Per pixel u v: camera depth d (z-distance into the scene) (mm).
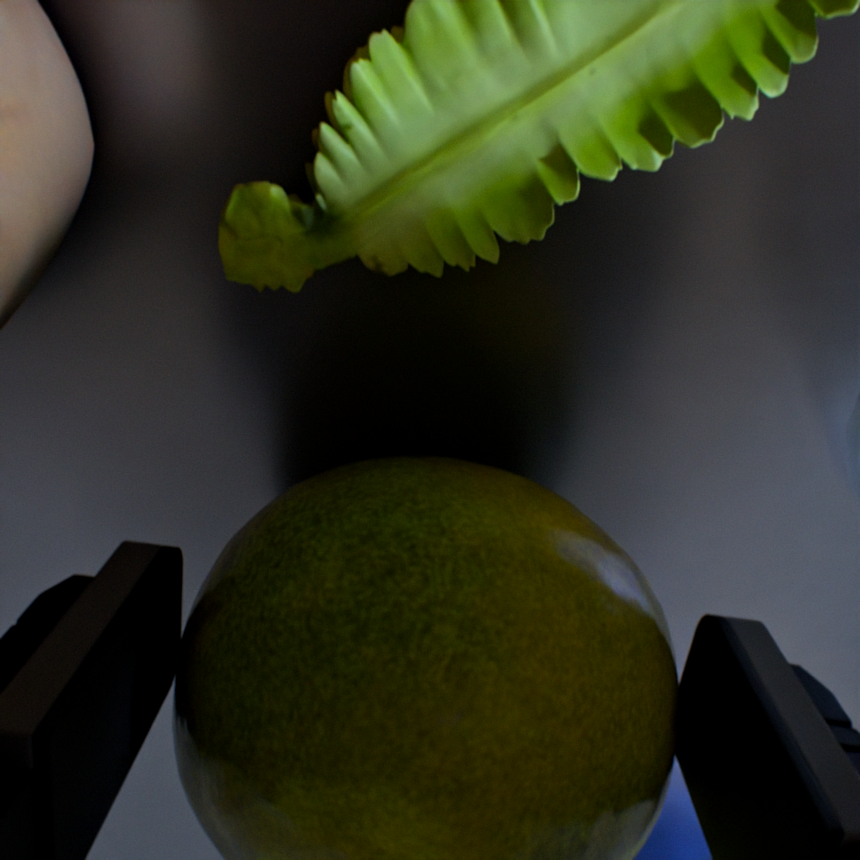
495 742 82
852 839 72
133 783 164
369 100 91
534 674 85
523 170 95
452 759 81
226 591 96
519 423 135
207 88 102
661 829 203
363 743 81
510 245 119
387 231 99
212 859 181
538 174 95
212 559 139
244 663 89
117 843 173
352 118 92
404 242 99
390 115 93
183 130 104
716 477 148
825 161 120
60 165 84
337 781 82
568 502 108
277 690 85
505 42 91
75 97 89
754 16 91
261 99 104
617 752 90
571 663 87
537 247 120
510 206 97
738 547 158
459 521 92
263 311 118
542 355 129
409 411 130
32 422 121
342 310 120
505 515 95
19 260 82
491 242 98
